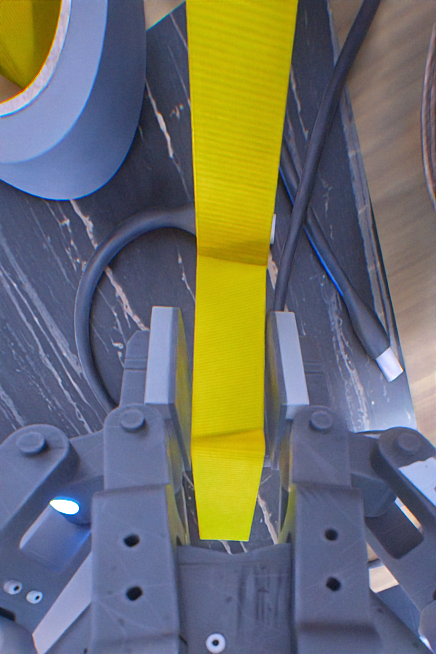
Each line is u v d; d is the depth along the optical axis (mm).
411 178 141
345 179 139
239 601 52
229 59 66
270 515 206
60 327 160
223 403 87
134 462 59
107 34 91
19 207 141
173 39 122
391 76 128
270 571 54
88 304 153
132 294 155
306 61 125
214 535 135
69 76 94
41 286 153
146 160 135
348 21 122
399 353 168
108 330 161
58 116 98
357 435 72
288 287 155
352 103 131
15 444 59
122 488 57
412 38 124
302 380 72
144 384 73
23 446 57
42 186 124
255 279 88
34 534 73
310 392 76
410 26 123
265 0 60
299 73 126
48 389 172
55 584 70
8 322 159
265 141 75
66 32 89
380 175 141
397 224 148
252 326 87
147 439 61
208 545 214
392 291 159
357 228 146
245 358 87
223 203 85
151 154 135
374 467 68
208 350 90
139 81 117
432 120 103
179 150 134
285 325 78
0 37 112
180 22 120
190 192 140
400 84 129
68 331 161
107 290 154
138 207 142
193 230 139
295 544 50
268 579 54
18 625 61
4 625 55
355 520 52
